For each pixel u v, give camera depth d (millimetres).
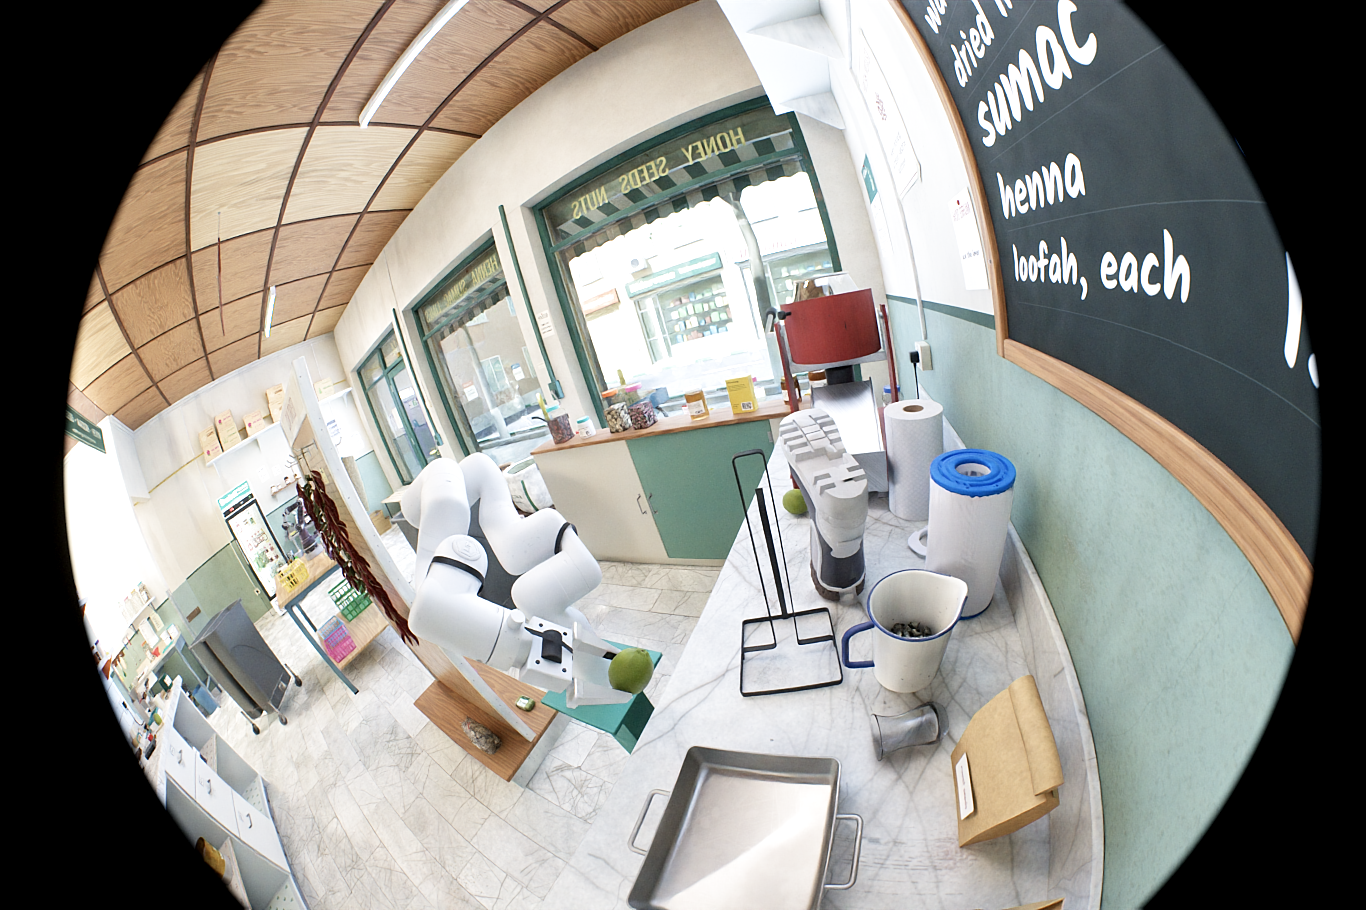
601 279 13762
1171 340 92
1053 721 220
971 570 411
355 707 1378
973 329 549
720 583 721
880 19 292
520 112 1733
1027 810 129
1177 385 94
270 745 886
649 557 2248
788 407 1535
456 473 575
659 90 1470
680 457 1795
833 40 607
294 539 3068
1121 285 132
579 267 13815
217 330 1484
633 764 400
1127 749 92
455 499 509
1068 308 220
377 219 2194
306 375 596
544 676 369
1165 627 100
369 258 2776
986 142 244
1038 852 114
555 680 376
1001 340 395
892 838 223
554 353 2565
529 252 2253
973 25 115
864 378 1890
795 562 713
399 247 2683
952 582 382
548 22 980
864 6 302
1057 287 229
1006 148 211
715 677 515
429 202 2325
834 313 764
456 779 1012
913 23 205
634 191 3204
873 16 304
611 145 1726
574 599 628
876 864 202
